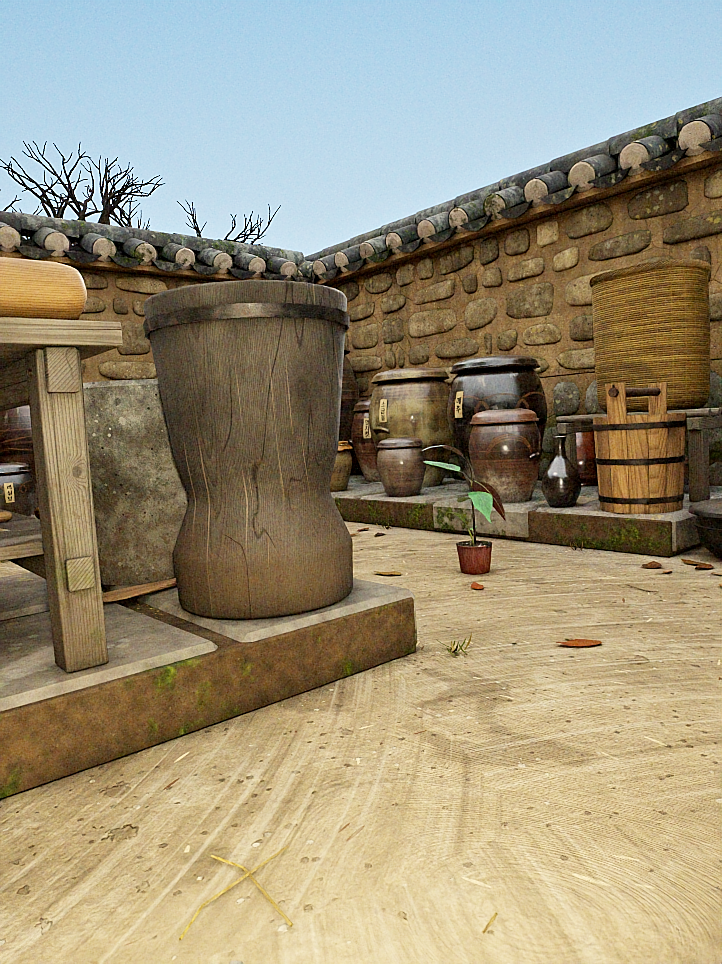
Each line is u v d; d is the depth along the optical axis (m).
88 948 0.566
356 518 3.039
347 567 1.239
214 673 1.003
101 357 3.689
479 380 2.776
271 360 1.099
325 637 1.136
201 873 0.662
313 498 1.199
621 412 2.018
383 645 1.222
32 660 0.982
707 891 0.590
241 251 4.287
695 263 2.277
